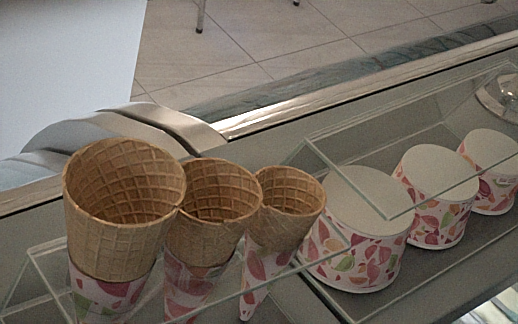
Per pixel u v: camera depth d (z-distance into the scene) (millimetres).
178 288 503
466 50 1016
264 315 639
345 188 668
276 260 563
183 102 2852
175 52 3041
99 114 836
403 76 914
